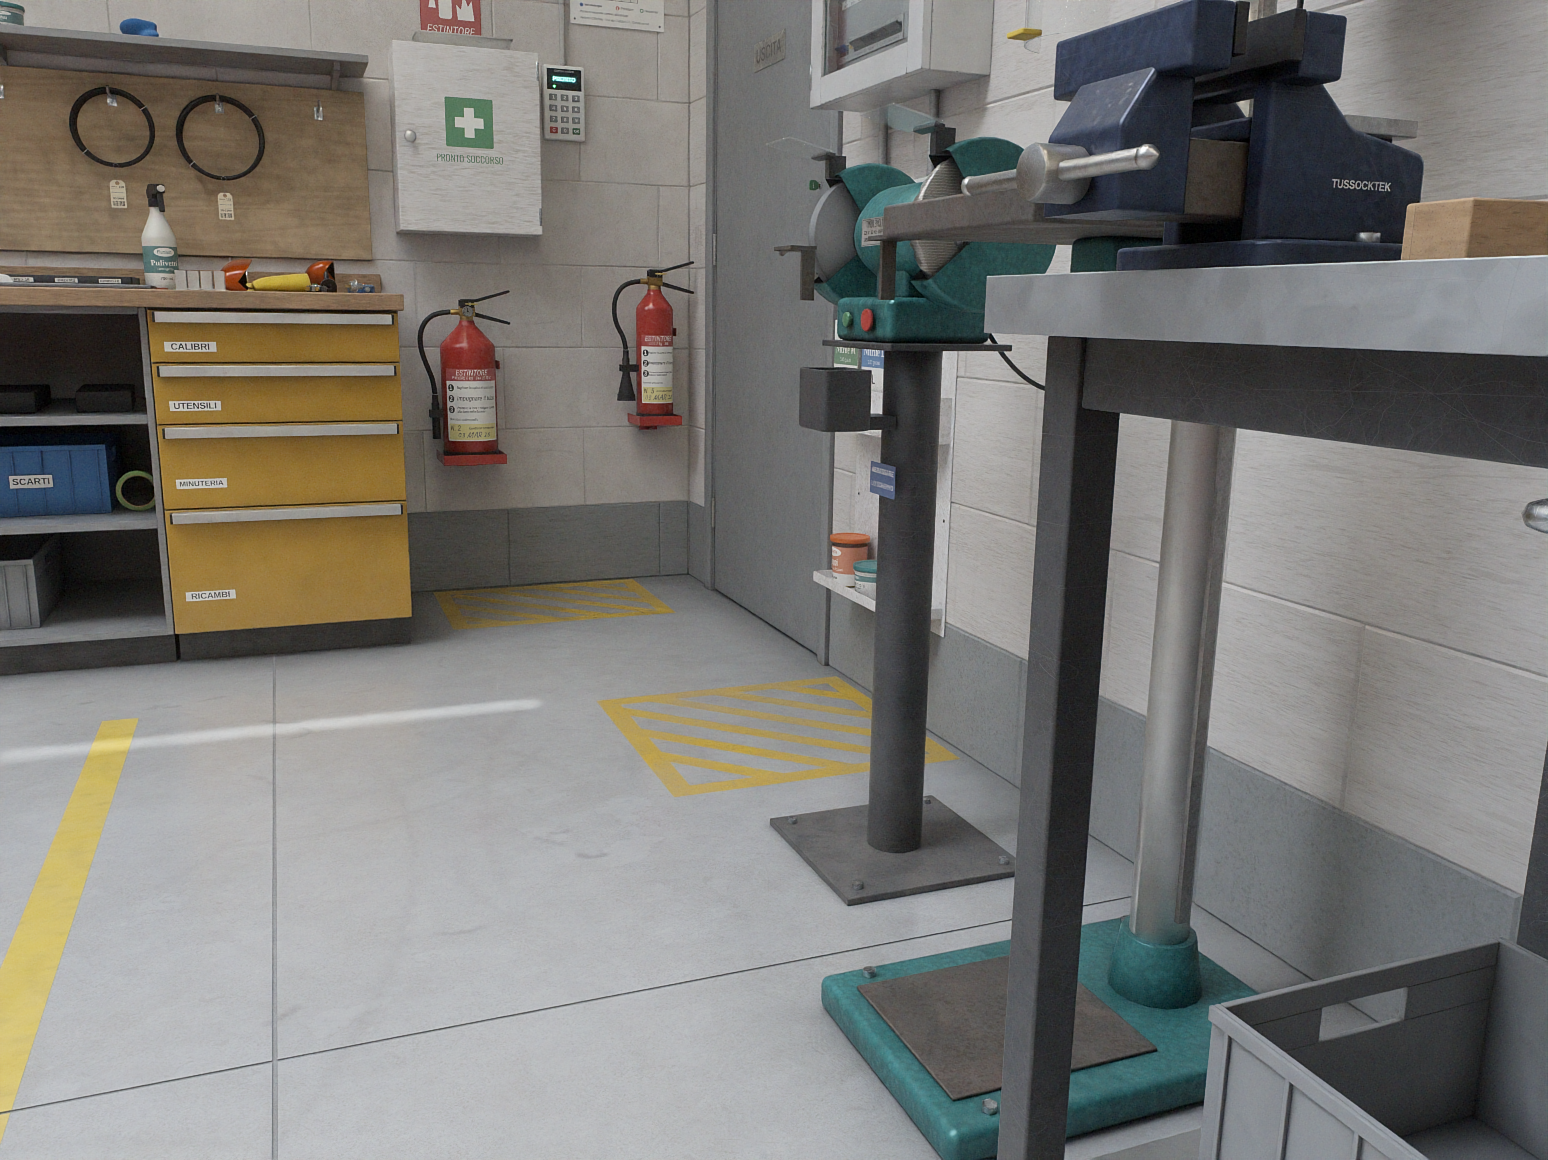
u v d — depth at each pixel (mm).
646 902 1848
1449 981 1012
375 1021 1531
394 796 2232
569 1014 1552
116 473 3167
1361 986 973
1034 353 2170
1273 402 691
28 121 3199
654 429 3998
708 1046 1490
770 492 3401
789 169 3136
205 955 1679
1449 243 564
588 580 4023
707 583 3921
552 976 1640
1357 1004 1587
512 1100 1383
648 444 4001
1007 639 2312
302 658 3091
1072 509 872
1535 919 1195
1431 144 1407
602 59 3708
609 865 1969
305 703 2744
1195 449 1385
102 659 2988
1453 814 1436
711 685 2921
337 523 3064
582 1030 1519
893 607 1920
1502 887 1386
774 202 3242
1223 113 753
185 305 2815
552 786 2290
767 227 3299
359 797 2225
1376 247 689
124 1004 1560
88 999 1569
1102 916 1827
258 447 2962
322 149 3464
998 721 2360
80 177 3266
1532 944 1200
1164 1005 1502
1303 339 610
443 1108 1367
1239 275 648
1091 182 685
